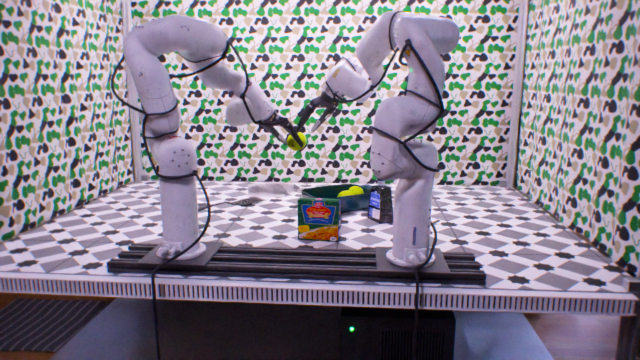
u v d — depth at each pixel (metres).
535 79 2.059
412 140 1.206
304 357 1.745
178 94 2.337
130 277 1.267
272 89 2.300
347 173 2.354
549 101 1.879
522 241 1.532
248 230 1.643
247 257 1.315
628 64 1.331
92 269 1.311
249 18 2.241
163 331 1.921
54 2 1.778
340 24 2.209
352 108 2.291
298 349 1.796
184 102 2.341
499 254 1.421
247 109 1.412
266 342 1.843
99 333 1.905
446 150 2.282
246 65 2.286
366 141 2.311
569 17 1.699
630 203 1.288
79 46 1.932
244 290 1.220
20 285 1.274
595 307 1.154
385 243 1.515
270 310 2.095
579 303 1.155
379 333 1.568
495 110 2.234
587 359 2.130
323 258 1.313
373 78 1.385
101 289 1.253
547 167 1.888
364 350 1.585
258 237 1.572
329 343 1.837
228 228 1.664
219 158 2.388
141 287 1.242
